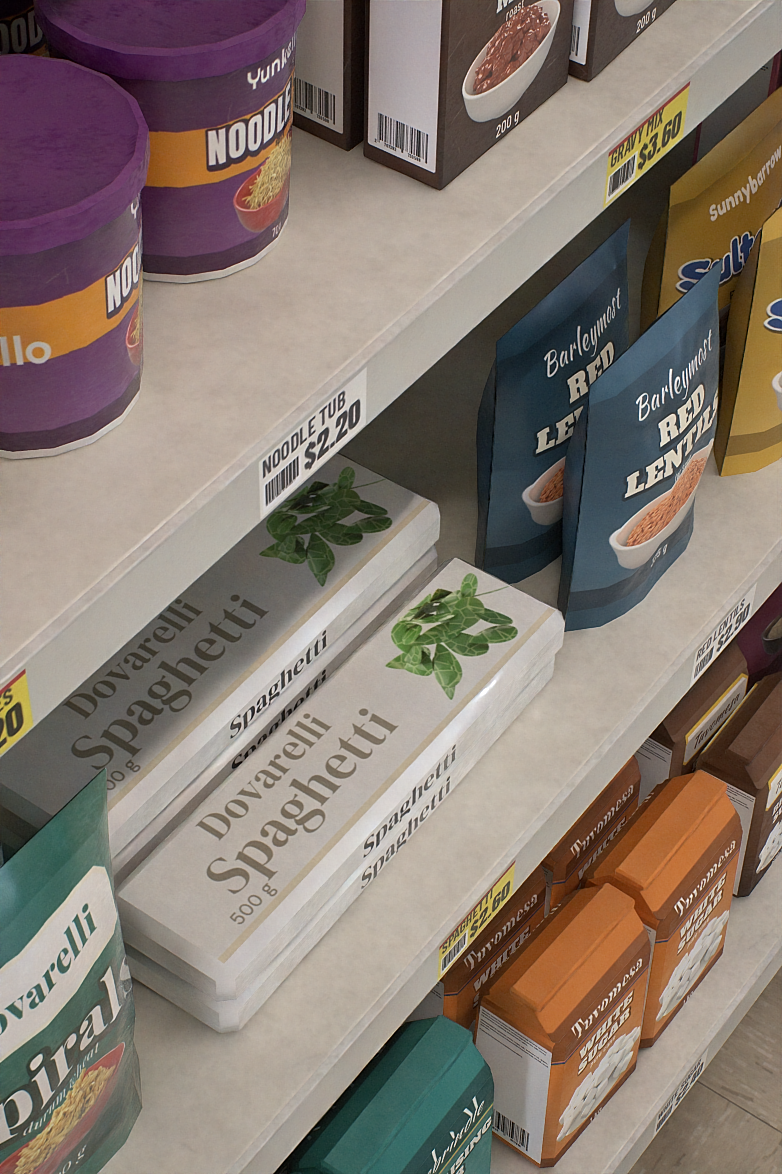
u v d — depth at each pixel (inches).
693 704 59.45
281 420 32.15
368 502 45.38
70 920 34.52
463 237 34.94
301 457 32.68
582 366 45.54
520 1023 52.39
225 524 31.73
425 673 43.85
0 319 29.49
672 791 56.12
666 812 55.17
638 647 47.36
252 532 44.77
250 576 43.97
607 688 46.59
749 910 61.20
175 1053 40.66
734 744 57.90
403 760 42.41
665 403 44.47
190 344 33.17
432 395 52.46
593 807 56.23
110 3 31.74
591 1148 56.33
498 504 46.79
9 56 30.71
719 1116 63.22
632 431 44.04
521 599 45.20
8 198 28.76
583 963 52.47
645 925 54.61
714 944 58.81
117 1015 36.44
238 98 31.89
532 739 45.65
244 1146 39.45
